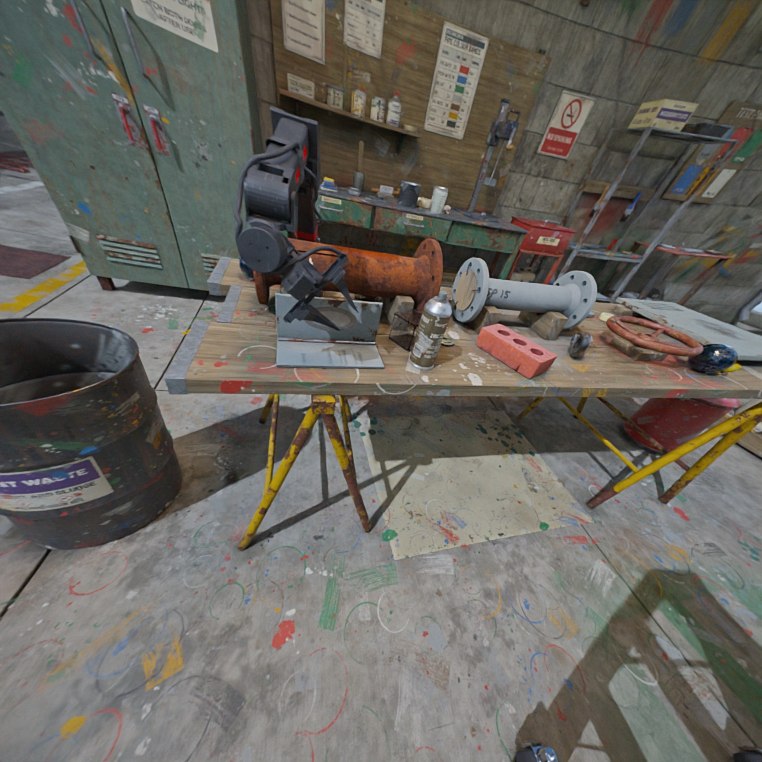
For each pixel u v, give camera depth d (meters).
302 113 2.154
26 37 1.543
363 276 0.802
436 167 2.492
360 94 2.046
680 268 3.725
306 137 0.613
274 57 2.000
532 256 3.200
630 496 1.612
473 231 2.295
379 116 2.128
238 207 0.484
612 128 2.672
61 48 1.563
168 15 1.545
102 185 1.823
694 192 2.774
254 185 0.482
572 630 1.082
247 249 0.472
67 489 0.841
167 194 1.882
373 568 1.088
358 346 0.765
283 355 0.672
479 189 2.511
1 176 3.301
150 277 2.127
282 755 0.774
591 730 0.920
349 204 2.002
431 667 0.927
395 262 0.822
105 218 1.908
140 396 0.877
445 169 2.514
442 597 1.066
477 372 0.793
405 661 0.922
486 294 0.875
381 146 2.338
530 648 1.013
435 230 2.214
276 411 1.233
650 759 0.917
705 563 1.405
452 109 2.304
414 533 1.217
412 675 0.904
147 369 1.652
